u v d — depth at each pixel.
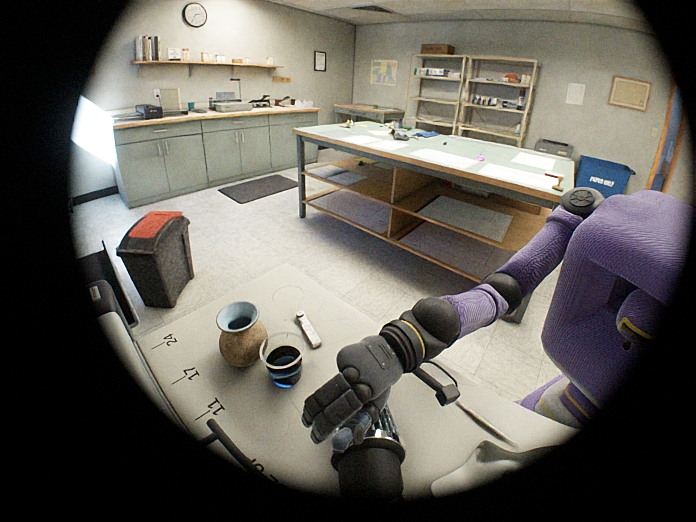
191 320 0.462
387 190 2.292
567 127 3.665
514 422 0.342
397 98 5.167
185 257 1.710
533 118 3.905
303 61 4.576
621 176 3.002
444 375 0.415
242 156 3.496
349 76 5.563
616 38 3.023
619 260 0.453
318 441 0.235
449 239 2.212
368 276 2.013
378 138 2.331
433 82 4.676
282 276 0.608
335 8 4.105
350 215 2.468
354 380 0.250
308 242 2.366
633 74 3.018
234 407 0.334
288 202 3.081
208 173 3.183
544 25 3.496
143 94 2.851
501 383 1.279
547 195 1.368
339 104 5.262
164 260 1.434
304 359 0.424
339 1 3.703
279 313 0.508
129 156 2.439
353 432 0.218
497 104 3.924
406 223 2.365
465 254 2.026
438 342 0.339
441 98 4.664
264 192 3.254
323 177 2.474
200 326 0.454
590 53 3.262
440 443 0.317
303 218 2.760
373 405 0.253
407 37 4.741
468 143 2.445
